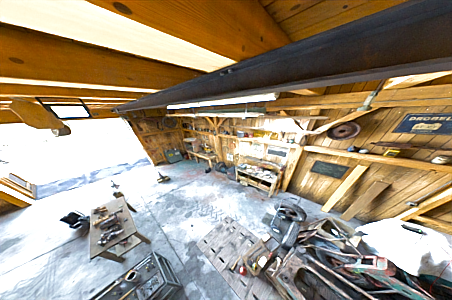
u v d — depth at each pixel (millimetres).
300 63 397
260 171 3717
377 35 284
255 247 1966
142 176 5039
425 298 1098
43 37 563
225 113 2479
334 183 2703
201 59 433
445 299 1604
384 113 1734
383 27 272
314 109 2141
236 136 3804
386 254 1614
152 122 5222
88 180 4883
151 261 1569
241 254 2190
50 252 2340
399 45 273
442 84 1360
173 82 1030
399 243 1473
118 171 5557
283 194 3673
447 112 1425
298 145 2623
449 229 1841
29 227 2891
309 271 1612
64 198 3868
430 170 1653
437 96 1323
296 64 405
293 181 3412
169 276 1654
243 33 428
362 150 2014
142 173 5291
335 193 2676
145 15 245
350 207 2595
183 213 3123
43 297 1758
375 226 1811
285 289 1479
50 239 2588
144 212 3201
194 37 324
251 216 2960
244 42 447
